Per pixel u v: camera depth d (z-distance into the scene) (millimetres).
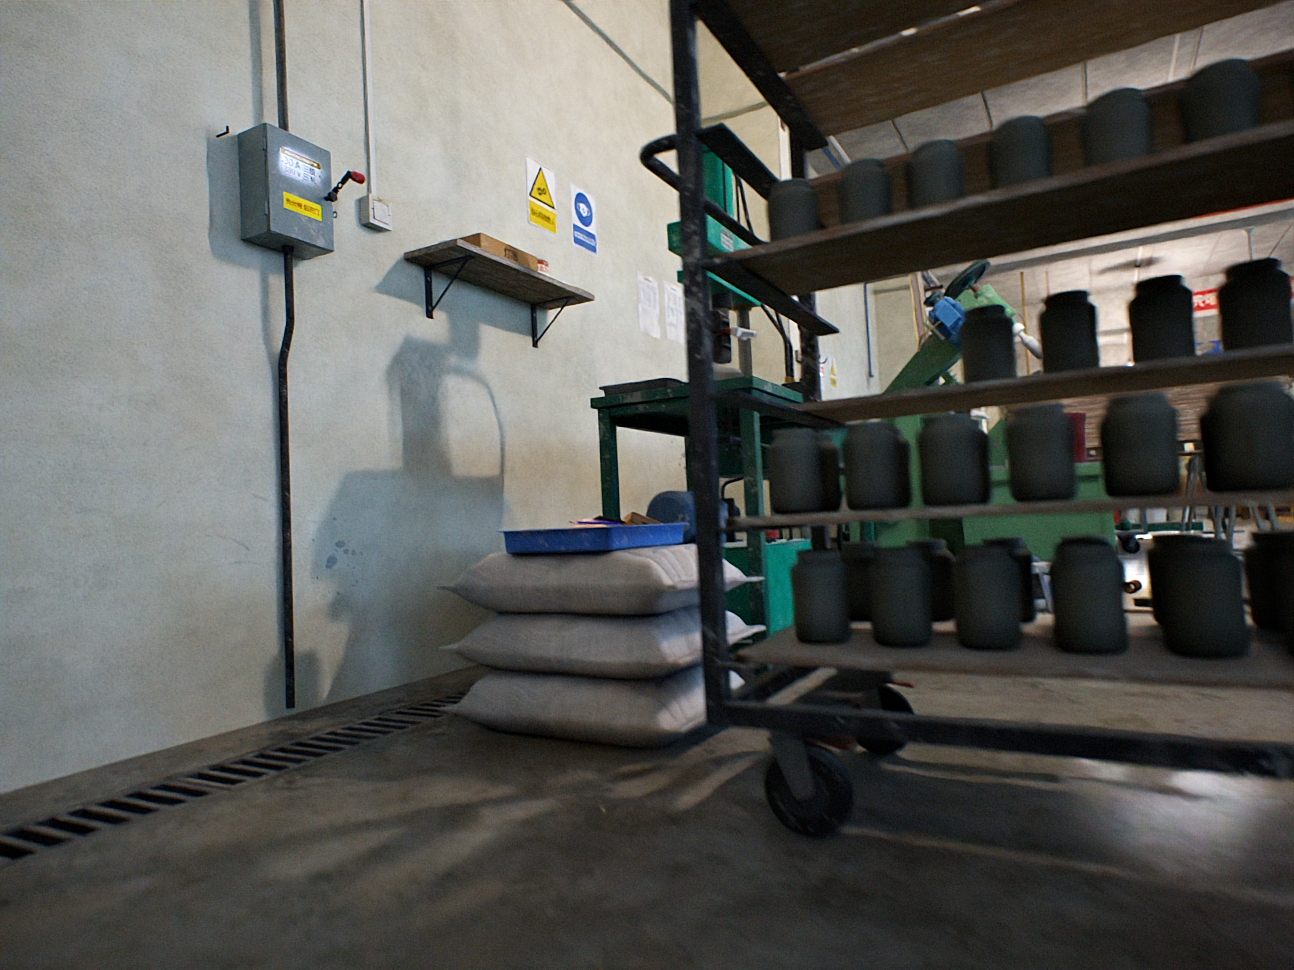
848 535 4164
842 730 1033
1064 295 1264
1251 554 1151
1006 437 1025
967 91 1466
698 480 1141
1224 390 916
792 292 1331
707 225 2257
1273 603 1127
